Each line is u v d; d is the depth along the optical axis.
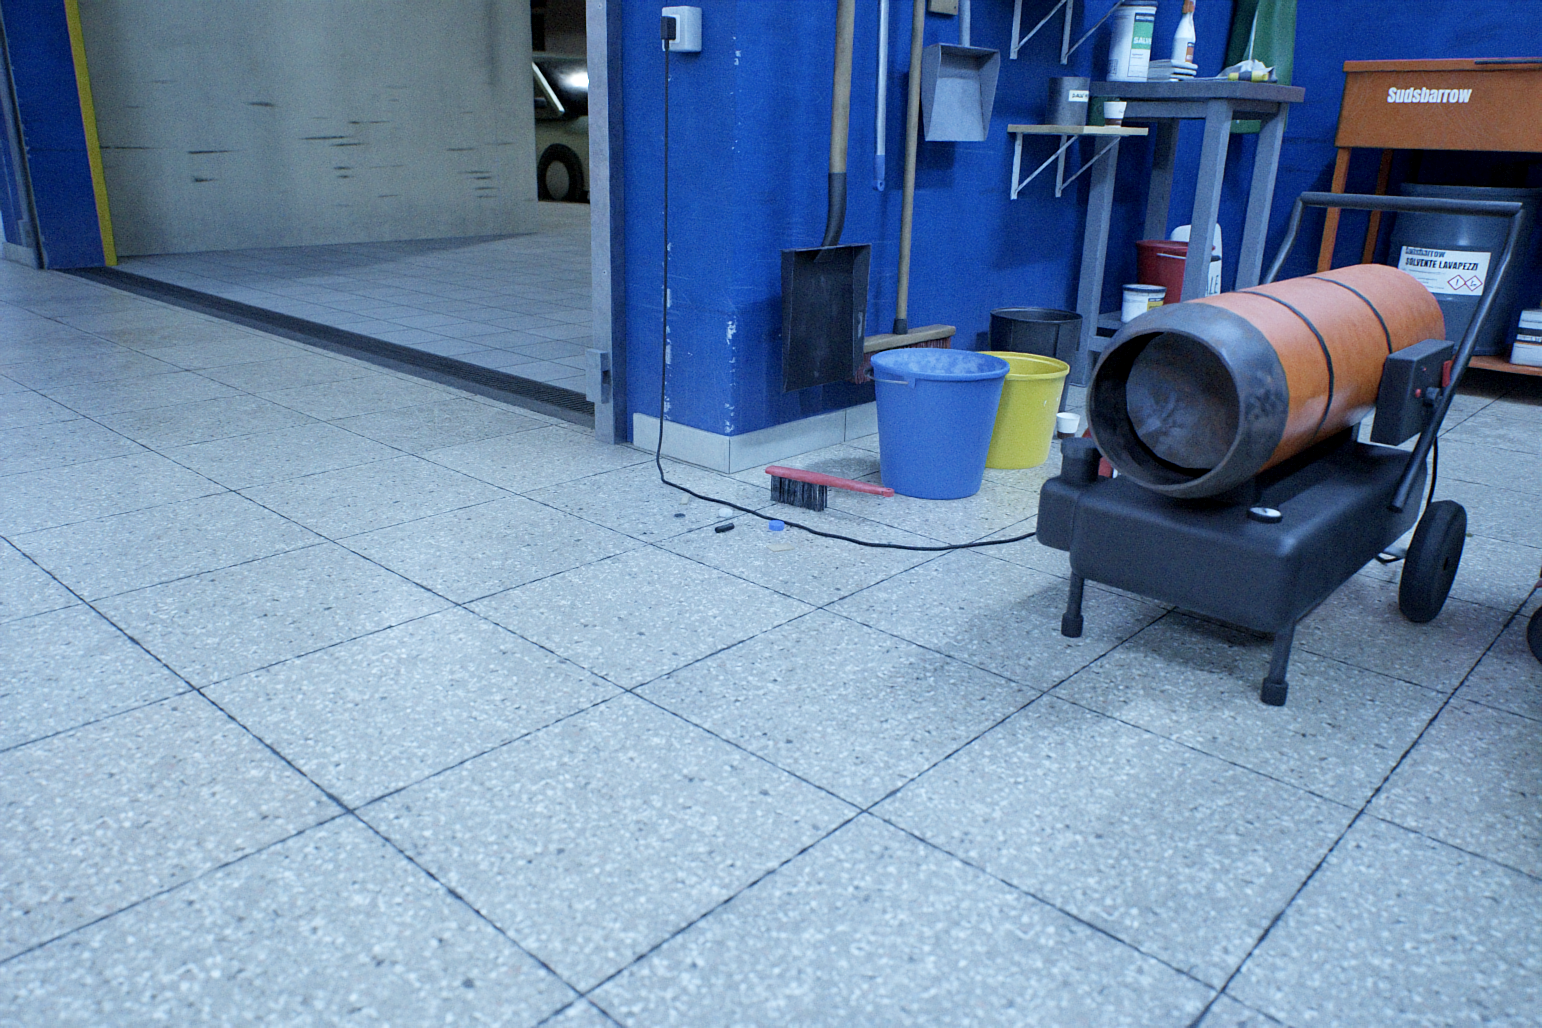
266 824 1.230
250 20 6.056
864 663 1.633
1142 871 1.190
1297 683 1.609
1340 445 1.881
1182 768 1.385
